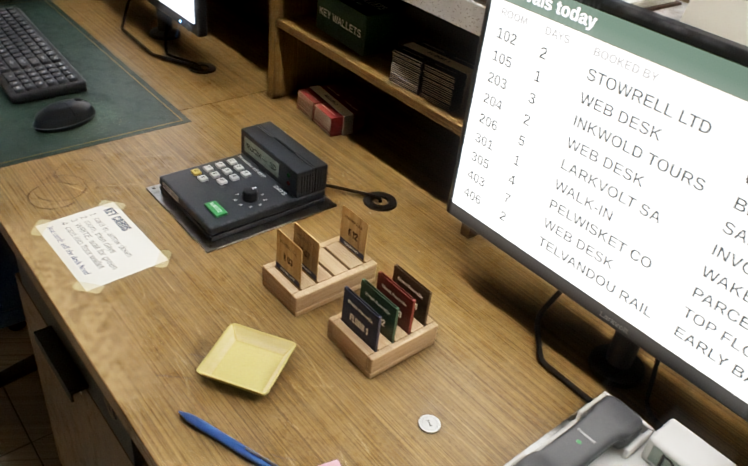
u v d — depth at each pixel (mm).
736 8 846
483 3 912
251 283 940
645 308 748
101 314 864
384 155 1258
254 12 1748
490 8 789
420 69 1069
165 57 1485
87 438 1094
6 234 985
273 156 1080
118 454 942
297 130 1300
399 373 836
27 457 1552
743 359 679
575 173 766
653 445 710
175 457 712
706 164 649
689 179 666
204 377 800
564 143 765
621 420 729
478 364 861
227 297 913
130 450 876
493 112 831
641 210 716
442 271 1003
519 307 957
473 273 1007
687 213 678
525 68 776
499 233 883
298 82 1416
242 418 759
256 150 1115
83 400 1023
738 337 676
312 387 805
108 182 1099
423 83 1076
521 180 829
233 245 1003
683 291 707
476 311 941
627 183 720
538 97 774
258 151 1111
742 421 830
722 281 671
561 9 718
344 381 817
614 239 752
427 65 1057
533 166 808
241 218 1013
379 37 1198
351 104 1325
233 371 804
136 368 801
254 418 761
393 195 1153
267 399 784
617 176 726
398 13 1194
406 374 836
